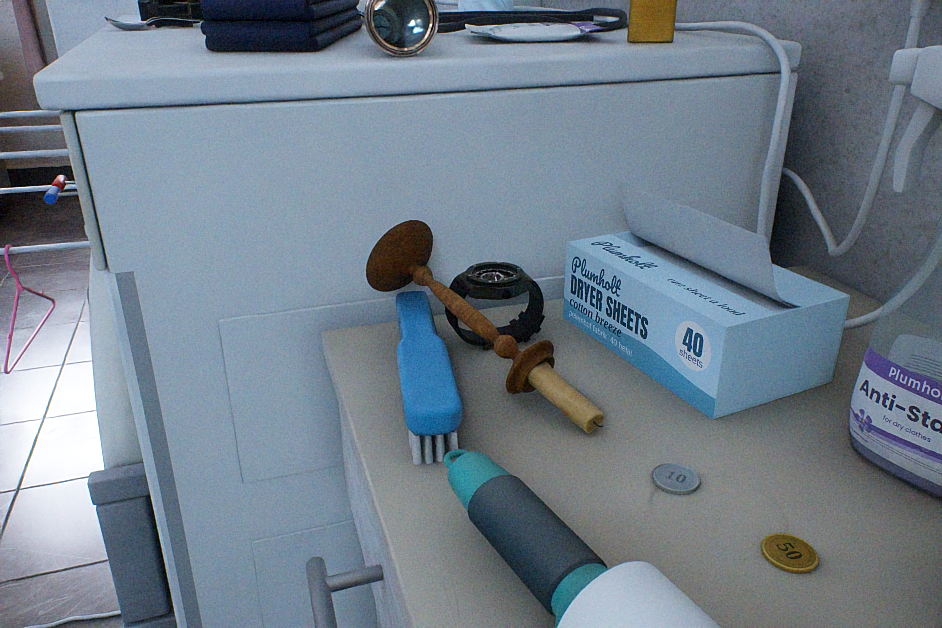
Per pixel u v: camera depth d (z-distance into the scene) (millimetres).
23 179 3963
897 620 327
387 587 456
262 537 667
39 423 1943
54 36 1040
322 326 605
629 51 599
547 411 476
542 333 576
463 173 593
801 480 413
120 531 654
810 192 678
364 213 581
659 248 599
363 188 574
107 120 505
